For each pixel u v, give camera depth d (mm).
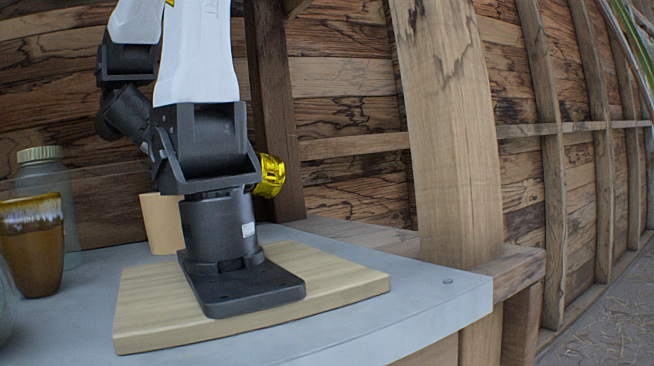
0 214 272
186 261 306
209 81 306
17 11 473
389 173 992
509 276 292
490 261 320
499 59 1222
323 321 245
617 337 1141
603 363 1017
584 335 1259
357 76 945
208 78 305
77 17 635
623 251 1903
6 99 567
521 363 319
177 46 295
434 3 295
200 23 293
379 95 977
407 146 900
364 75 954
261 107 670
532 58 1293
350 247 443
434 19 297
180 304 255
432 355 299
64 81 631
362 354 221
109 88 461
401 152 1008
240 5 805
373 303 266
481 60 319
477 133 313
